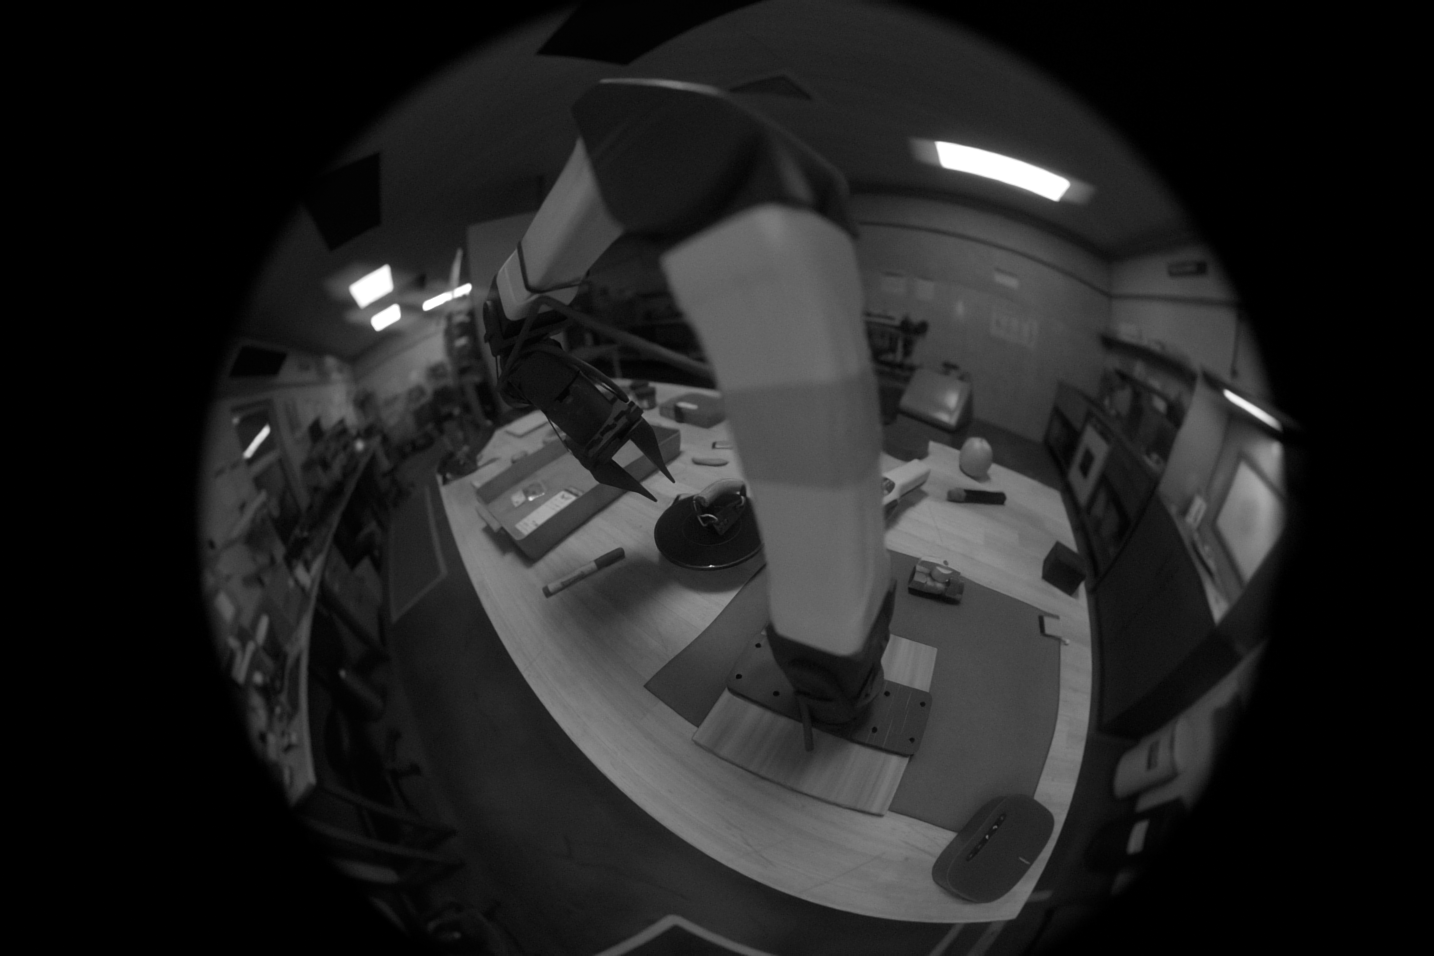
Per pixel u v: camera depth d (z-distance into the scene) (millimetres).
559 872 378
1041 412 2501
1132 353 882
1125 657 493
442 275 2267
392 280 1218
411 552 1652
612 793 715
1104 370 1539
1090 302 1247
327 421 1331
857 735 223
